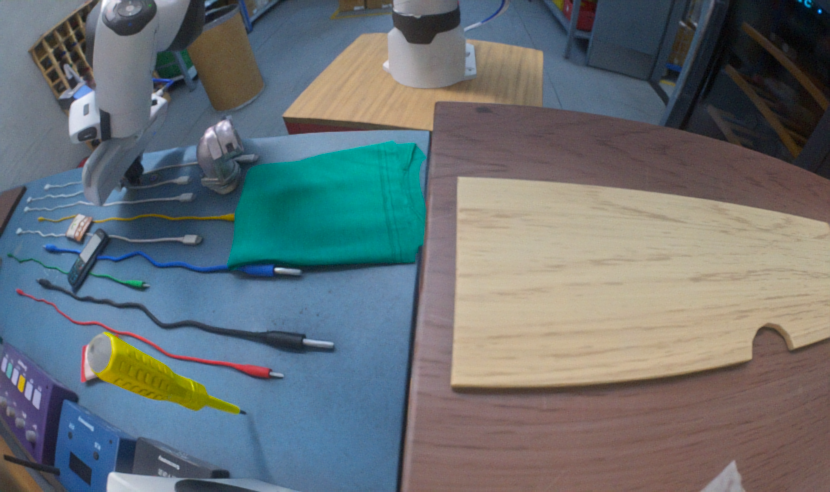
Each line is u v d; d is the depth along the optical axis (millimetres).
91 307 334
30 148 1134
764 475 65
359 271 348
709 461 78
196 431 256
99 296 344
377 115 543
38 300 338
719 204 138
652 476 81
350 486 235
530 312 116
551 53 2210
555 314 115
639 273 121
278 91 2067
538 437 97
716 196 148
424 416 104
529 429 98
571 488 85
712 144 174
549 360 106
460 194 147
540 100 554
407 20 487
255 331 316
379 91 587
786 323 96
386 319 318
